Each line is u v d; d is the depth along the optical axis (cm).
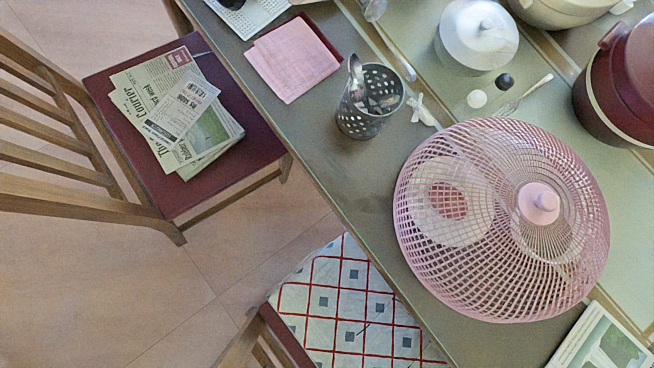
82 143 78.8
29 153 58.7
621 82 67.1
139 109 92.9
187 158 91.5
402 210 65.3
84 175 70.7
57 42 146.3
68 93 95.2
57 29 147.6
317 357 89.7
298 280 93.1
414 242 62.5
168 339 126.6
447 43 70.7
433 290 65.6
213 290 132.1
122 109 93.0
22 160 56.4
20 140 135.7
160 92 94.6
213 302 131.2
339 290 94.2
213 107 95.6
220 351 127.8
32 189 51.7
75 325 124.1
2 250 126.7
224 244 136.4
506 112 75.8
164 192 94.2
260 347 76.9
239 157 99.1
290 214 142.5
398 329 93.9
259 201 142.1
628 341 68.5
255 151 100.1
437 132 73.5
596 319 68.5
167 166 90.3
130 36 151.1
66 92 94.5
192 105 94.7
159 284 130.3
